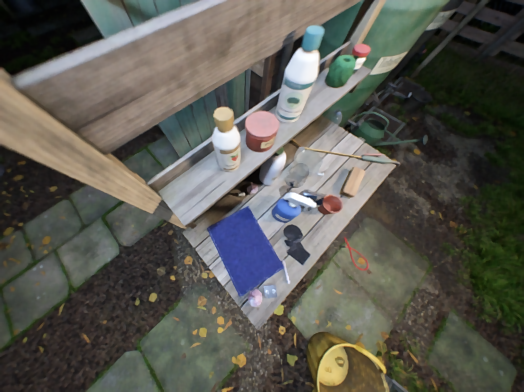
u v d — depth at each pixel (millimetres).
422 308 1262
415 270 1364
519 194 1593
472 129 1936
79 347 1207
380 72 1010
